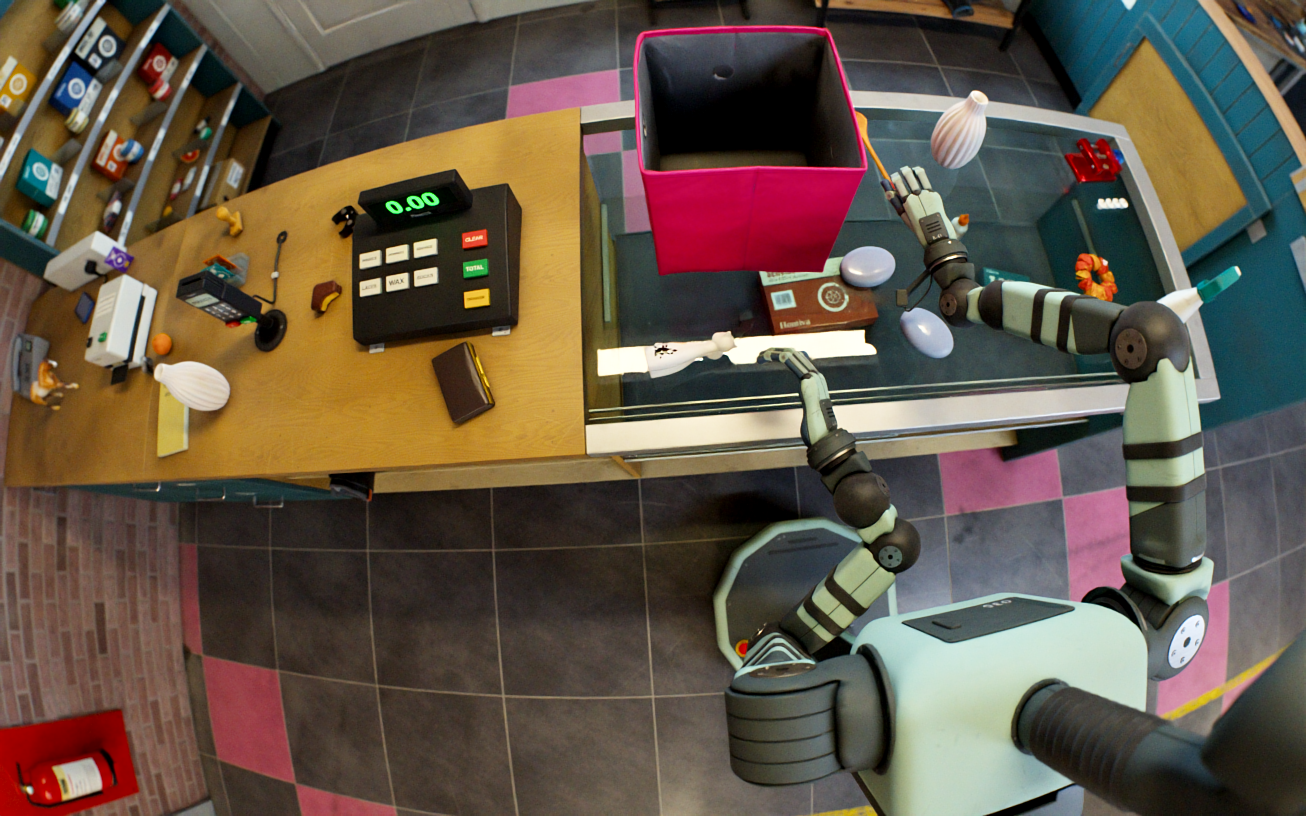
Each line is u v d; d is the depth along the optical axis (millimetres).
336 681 1711
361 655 1725
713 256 815
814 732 384
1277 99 772
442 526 1795
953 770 343
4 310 984
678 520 1737
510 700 1660
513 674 1678
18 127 763
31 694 911
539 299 888
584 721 1630
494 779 1605
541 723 1638
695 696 1621
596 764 1596
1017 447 1575
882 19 2111
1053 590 1570
